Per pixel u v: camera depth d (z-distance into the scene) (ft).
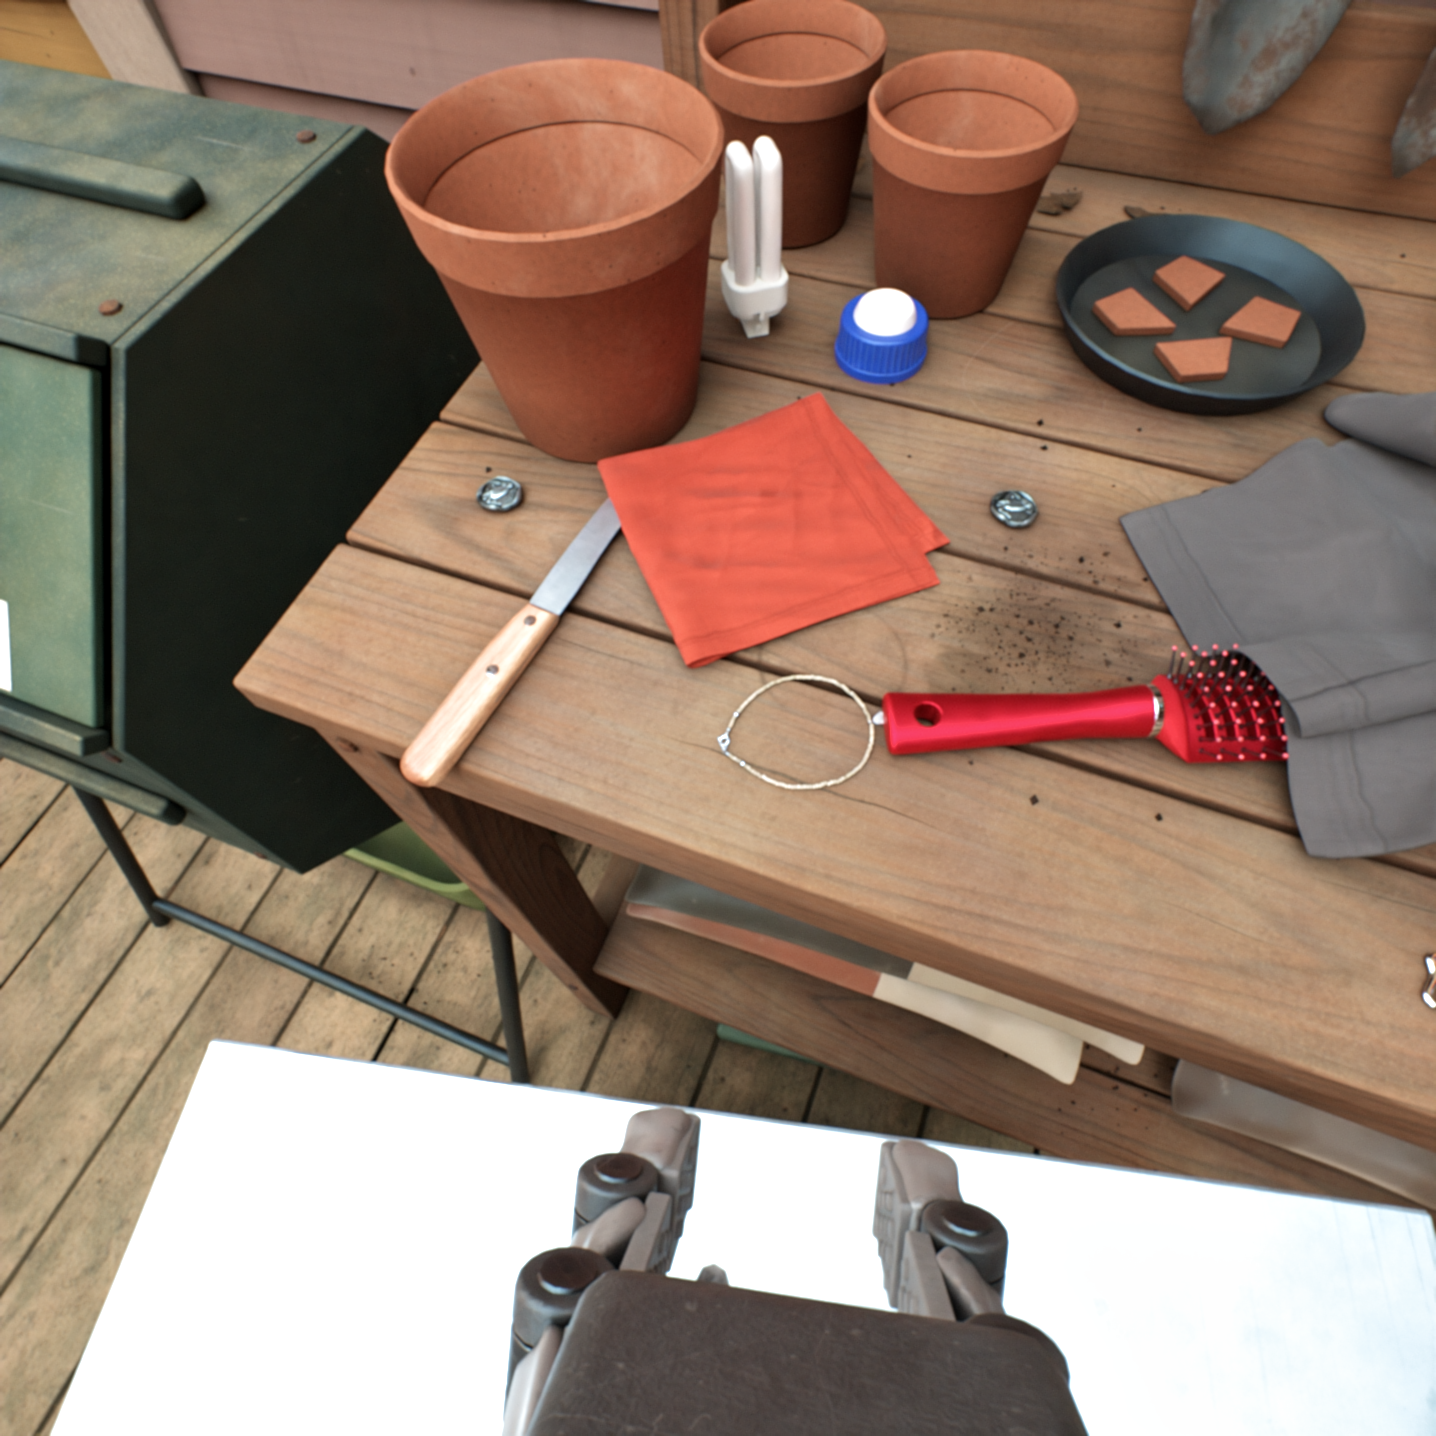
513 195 1.409
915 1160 0.465
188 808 1.800
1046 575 1.361
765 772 1.201
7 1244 3.487
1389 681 1.060
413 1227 1.001
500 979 3.071
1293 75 1.559
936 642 1.297
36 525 1.364
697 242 1.203
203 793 1.681
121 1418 0.925
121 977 4.008
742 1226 0.990
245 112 1.594
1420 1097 0.969
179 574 1.473
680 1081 3.694
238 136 1.551
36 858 4.324
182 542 1.459
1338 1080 0.985
